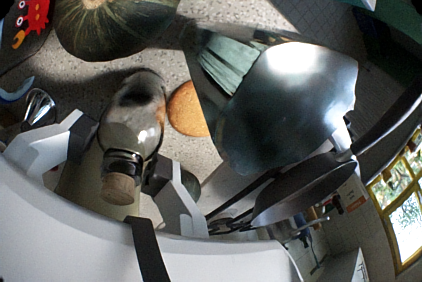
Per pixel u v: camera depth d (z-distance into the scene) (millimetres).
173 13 51
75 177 81
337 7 558
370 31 540
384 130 90
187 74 118
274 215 334
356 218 892
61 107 99
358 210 902
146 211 310
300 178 179
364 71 927
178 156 193
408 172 541
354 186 459
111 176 50
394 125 76
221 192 317
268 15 86
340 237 960
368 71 900
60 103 95
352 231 878
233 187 311
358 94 1018
